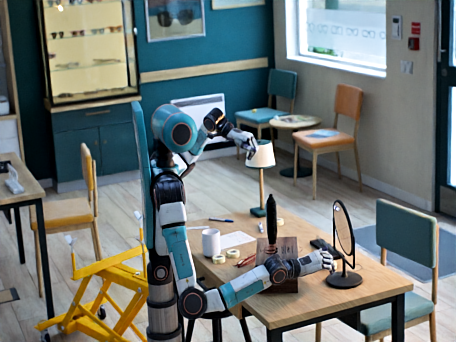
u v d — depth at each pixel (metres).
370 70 7.005
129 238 6.188
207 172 7.911
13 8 7.306
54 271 5.623
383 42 6.872
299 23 8.175
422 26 6.097
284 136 8.573
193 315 2.655
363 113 7.045
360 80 7.016
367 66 7.112
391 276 3.124
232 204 6.850
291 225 3.777
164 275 2.943
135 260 5.726
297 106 8.197
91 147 7.516
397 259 5.410
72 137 7.421
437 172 6.223
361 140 7.138
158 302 2.987
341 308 2.930
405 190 6.609
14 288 5.365
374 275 3.144
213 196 7.113
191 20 8.044
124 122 7.623
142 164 2.782
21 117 7.533
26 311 5.001
